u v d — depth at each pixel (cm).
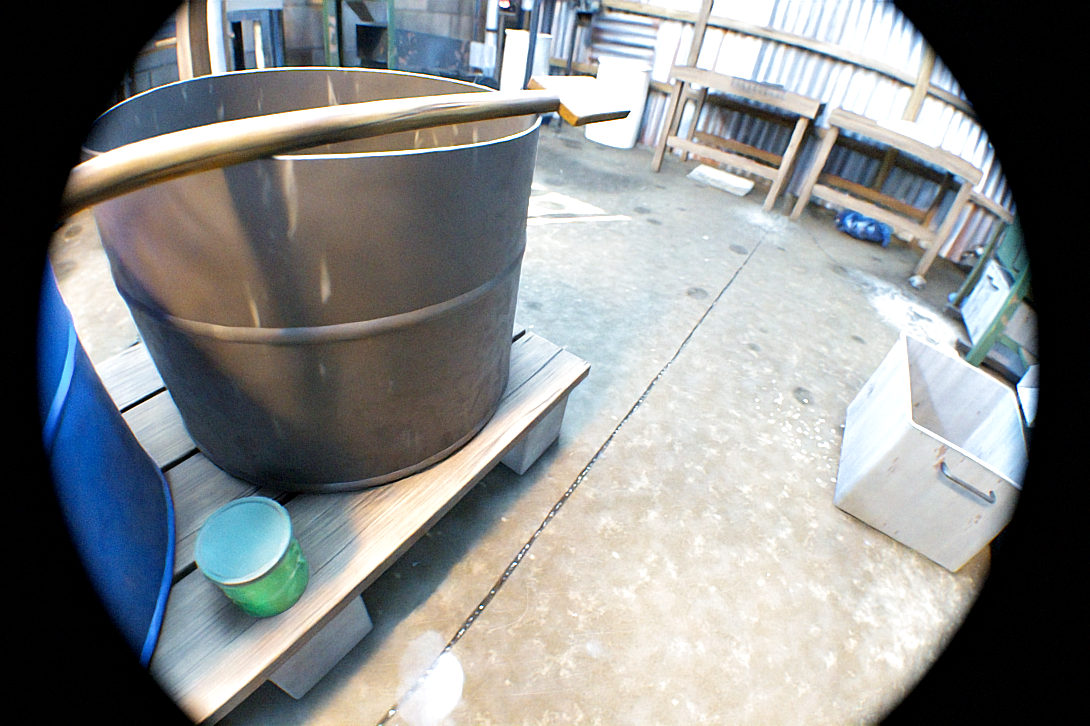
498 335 58.1
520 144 43.3
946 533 75.3
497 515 77.9
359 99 71.3
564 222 188.1
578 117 54.5
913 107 224.5
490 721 53.4
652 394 109.2
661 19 290.3
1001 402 89.4
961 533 73.2
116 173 21.1
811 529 83.7
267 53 164.7
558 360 82.7
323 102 69.9
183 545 46.1
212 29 54.7
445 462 61.5
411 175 34.5
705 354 126.0
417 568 68.5
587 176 246.5
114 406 42.3
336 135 32.3
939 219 247.0
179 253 32.5
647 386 111.3
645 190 241.8
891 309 172.6
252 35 198.6
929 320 171.5
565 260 160.1
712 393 112.8
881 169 252.3
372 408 47.7
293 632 41.8
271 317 37.0
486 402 63.9
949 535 75.0
